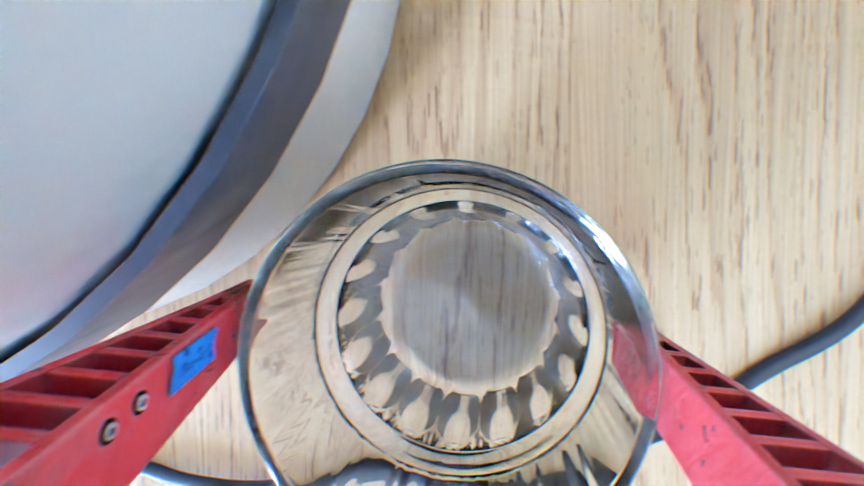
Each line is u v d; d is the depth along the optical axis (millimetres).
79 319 110
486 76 193
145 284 118
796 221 184
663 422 109
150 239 106
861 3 177
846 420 187
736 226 187
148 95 83
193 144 102
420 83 196
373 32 167
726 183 186
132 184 94
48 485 64
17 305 95
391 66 197
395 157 199
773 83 182
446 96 196
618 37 187
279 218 183
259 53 100
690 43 184
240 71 103
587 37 188
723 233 188
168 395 92
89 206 88
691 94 185
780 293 187
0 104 61
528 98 192
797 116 182
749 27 182
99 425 73
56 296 104
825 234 184
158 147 93
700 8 183
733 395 98
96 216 92
